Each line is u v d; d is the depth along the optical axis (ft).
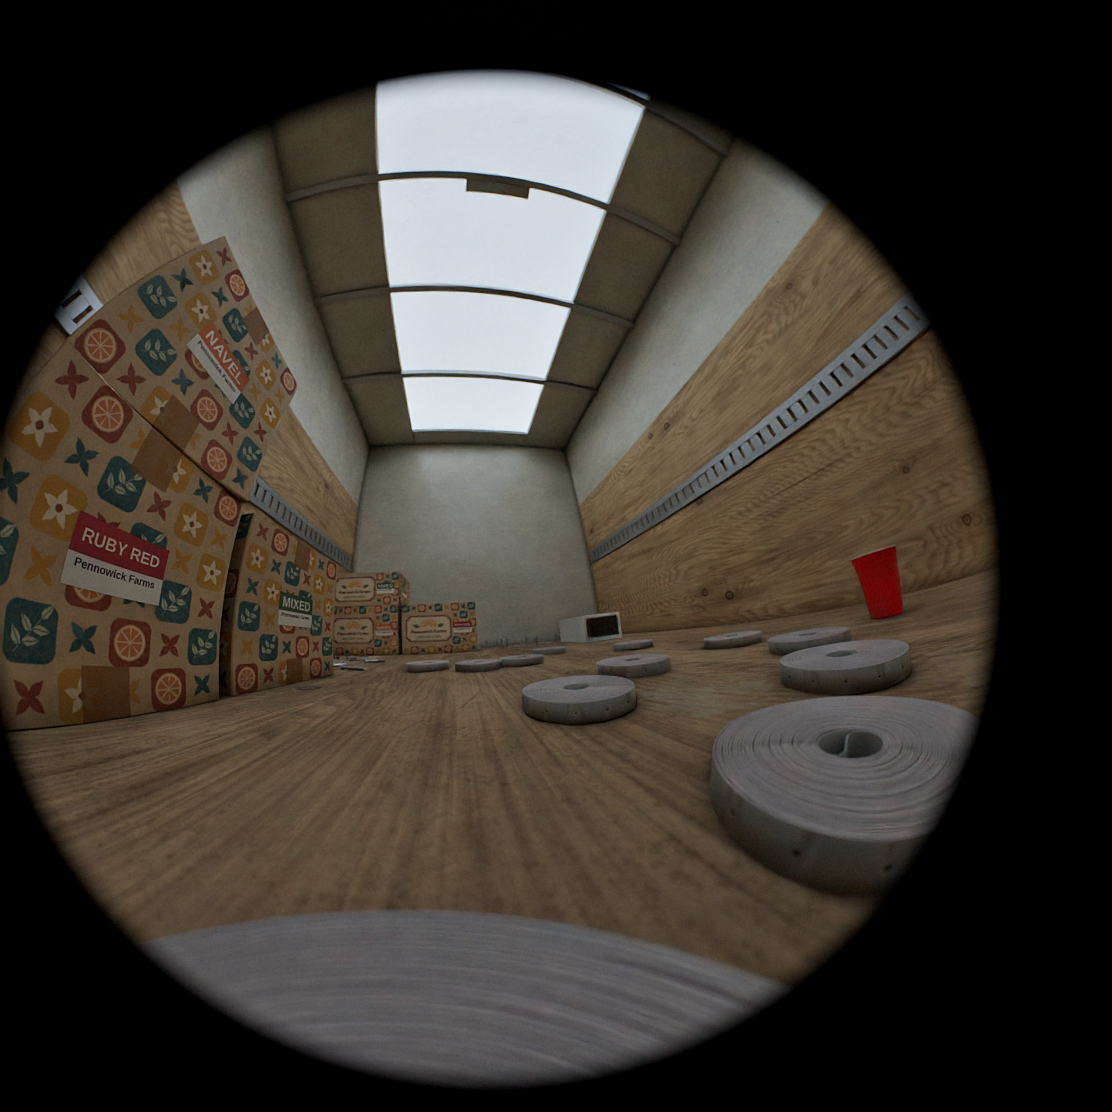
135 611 0.336
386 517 6.116
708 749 0.308
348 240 1.578
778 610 1.870
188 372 0.375
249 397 0.727
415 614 4.316
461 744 0.527
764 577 2.061
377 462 6.521
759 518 2.066
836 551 1.172
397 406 5.398
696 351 2.277
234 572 0.860
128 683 0.273
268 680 0.979
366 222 1.375
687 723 0.435
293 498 3.205
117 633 0.265
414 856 0.186
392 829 0.229
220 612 0.720
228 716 0.513
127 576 0.311
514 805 0.287
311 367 3.009
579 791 0.300
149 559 0.392
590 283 2.624
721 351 1.886
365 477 6.345
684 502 3.247
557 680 0.922
